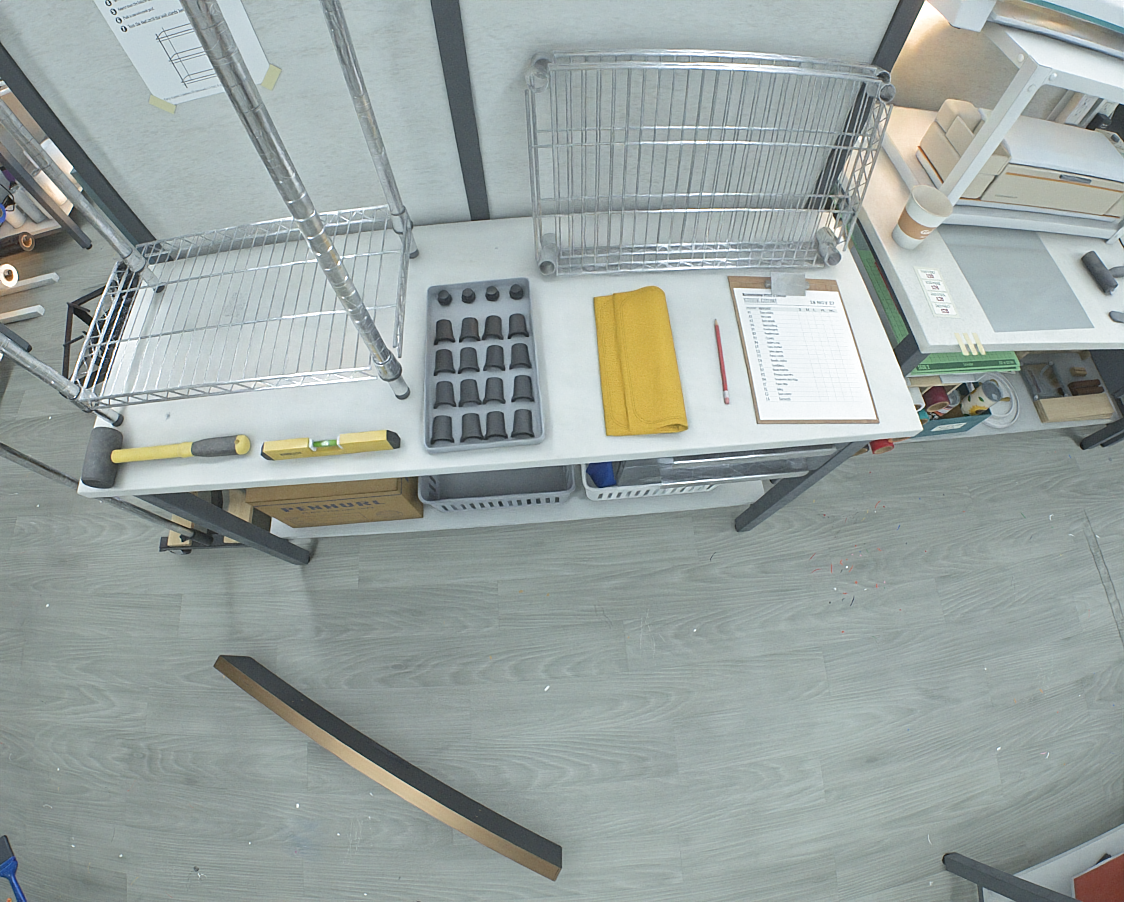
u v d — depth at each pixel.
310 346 0.901
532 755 1.373
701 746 1.375
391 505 1.319
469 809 1.236
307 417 0.843
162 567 1.582
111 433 0.787
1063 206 0.907
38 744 1.321
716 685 1.443
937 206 0.886
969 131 0.827
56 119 0.661
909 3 0.624
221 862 1.224
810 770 1.335
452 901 1.209
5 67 0.553
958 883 1.165
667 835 1.279
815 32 0.691
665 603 1.542
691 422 0.834
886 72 0.712
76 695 1.397
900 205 0.999
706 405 0.846
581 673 1.464
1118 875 0.910
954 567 1.562
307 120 0.780
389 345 0.899
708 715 1.409
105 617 1.507
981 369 1.035
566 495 1.372
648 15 0.674
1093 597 1.492
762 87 0.787
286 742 1.375
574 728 1.402
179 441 0.828
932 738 1.349
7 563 1.570
